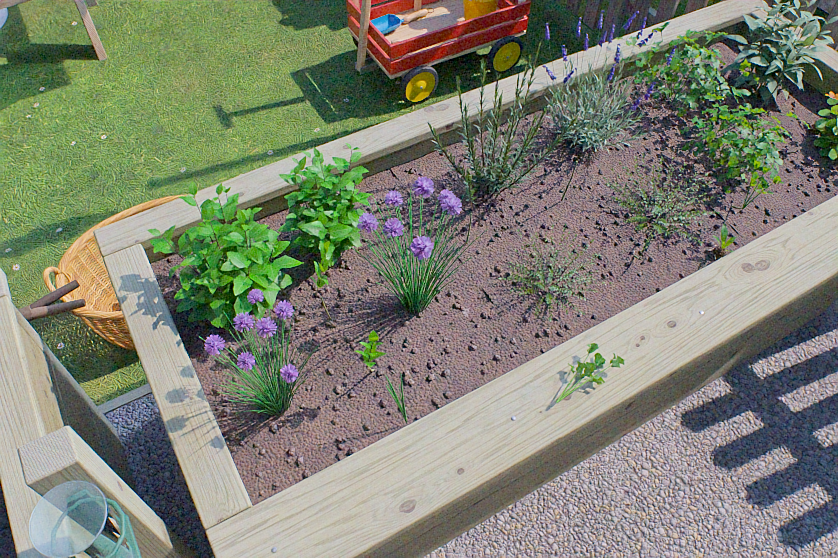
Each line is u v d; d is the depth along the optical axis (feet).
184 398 3.612
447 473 3.387
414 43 7.951
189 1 9.945
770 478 5.736
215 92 8.678
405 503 3.293
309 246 4.234
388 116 8.438
